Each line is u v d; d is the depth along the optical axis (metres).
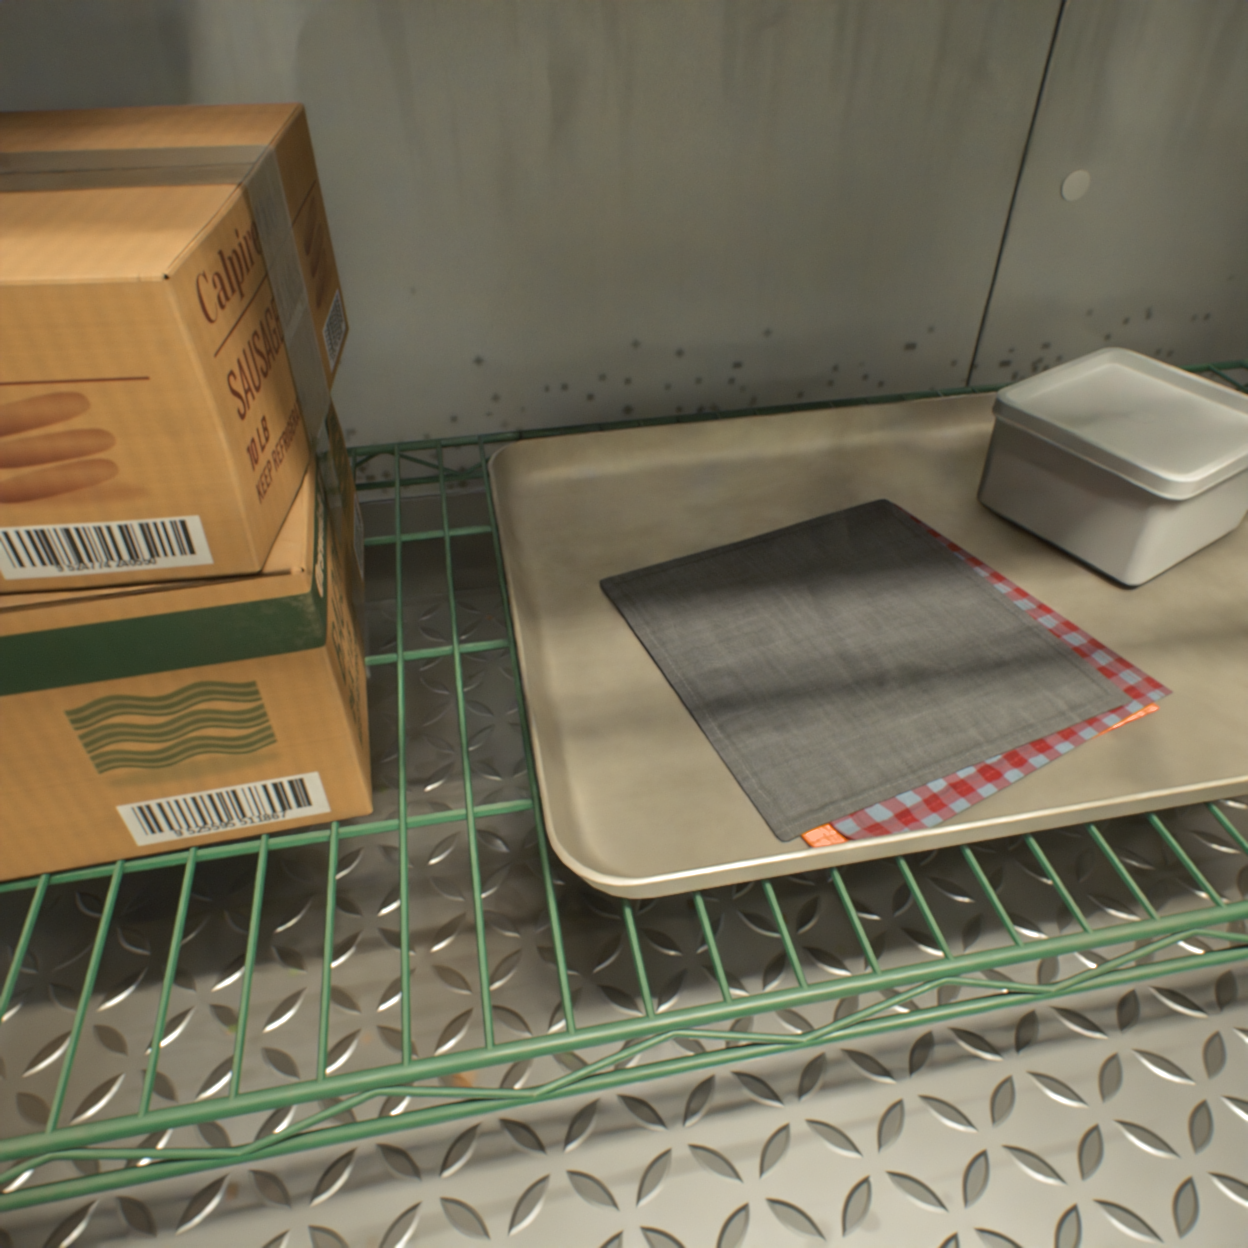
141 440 0.266
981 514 0.557
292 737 0.351
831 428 0.613
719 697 0.435
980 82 0.612
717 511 0.561
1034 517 0.527
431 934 0.543
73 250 0.249
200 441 0.268
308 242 0.375
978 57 0.602
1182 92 0.642
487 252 0.621
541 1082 0.478
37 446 0.264
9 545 0.283
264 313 0.306
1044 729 0.419
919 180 0.646
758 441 0.608
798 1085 0.476
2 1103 0.471
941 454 0.611
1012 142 0.642
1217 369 0.720
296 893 0.564
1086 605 0.491
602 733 0.423
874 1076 0.479
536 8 0.539
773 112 0.600
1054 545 0.525
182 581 0.302
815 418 0.609
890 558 0.518
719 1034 0.332
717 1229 0.427
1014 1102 0.469
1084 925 0.350
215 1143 0.456
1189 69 0.633
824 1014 0.505
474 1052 0.314
